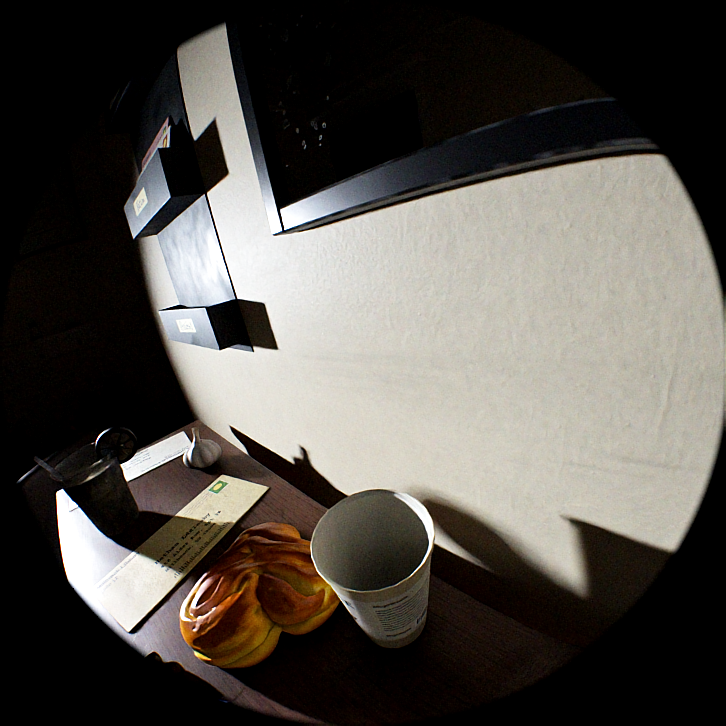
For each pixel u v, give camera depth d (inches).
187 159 14.58
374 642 9.21
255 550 11.74
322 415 15.87
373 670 8.51
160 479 20.35
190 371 30.79
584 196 5.63
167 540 14.93
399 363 10.83
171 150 13.97
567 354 7.04
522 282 7.14
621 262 5.63
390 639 8.59
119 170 25.12
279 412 19.39
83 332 67.11
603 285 6.01
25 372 59.10
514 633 8.64
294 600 9.61
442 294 8.70
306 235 11.55
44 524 29.53
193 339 19.80
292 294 13.60
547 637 8.20
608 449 7.10
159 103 15.55
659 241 5.04
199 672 8.74
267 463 24.95
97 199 65.70
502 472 9.59
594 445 7.31
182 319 19.86
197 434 20.37
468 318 8.44
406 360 10.55
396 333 10.39
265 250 13.74
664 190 4.62
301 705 7.66
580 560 8.68
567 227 6.07
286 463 21.99
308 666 8.88
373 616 7.78
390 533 10.38
